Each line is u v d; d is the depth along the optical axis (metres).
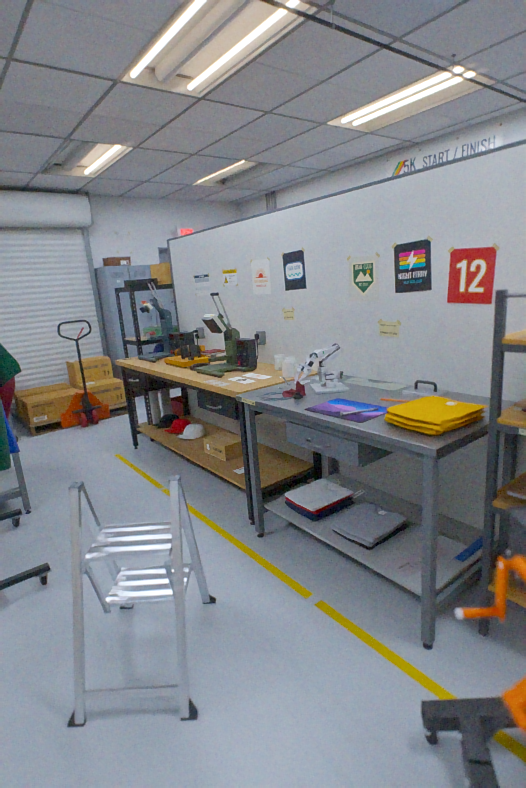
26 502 3.076
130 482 3.479
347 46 2.601
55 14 2.107
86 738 1.491
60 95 2.951
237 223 3.239
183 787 1.322
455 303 2.053
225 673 1.699
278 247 2.939
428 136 4.472
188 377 2.986
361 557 2.010
